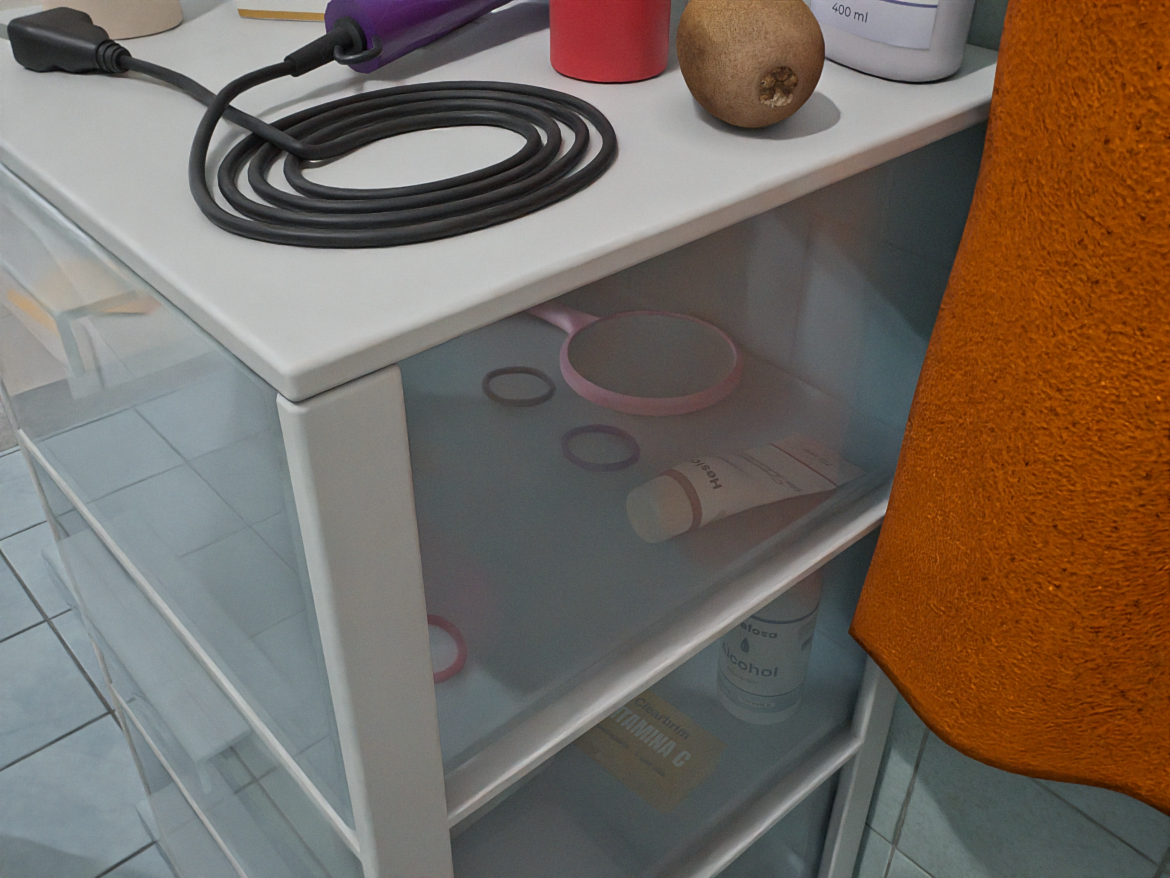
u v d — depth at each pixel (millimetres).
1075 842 684
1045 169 426
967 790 739
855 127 429
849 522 578
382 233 337
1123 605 481
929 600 562
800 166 397
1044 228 432
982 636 528
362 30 454
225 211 348
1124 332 415
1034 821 703
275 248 339
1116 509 453
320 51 444
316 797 438
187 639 508
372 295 315
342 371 294
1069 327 433
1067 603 488
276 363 287
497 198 362
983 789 727
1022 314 454
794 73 399
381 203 356
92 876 1137
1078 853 686
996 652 524
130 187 375
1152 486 442
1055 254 430
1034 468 468
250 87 424
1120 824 652
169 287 327
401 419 317
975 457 500
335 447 305
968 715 553
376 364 301
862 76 480
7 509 1614
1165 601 479
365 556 332
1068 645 501
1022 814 709
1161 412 423
